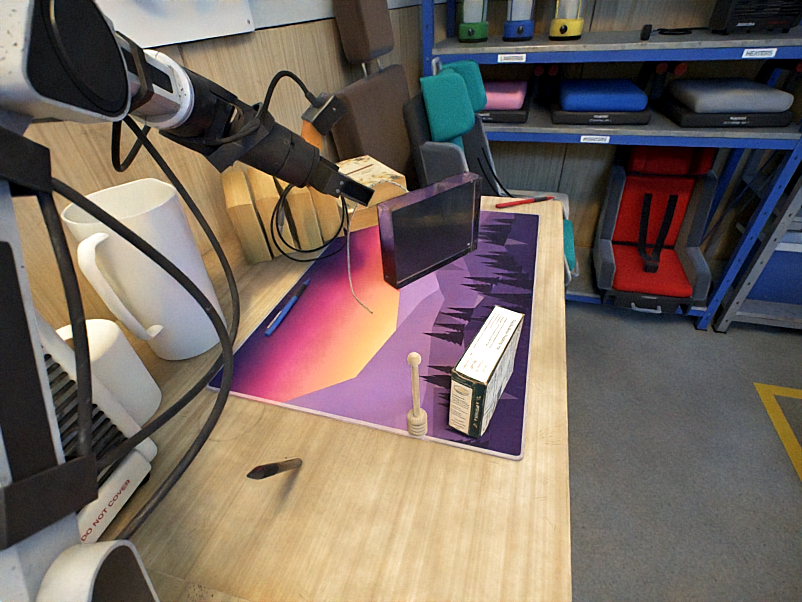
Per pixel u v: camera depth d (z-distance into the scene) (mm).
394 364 493
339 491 373
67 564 160
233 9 718
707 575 1067
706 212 1709
